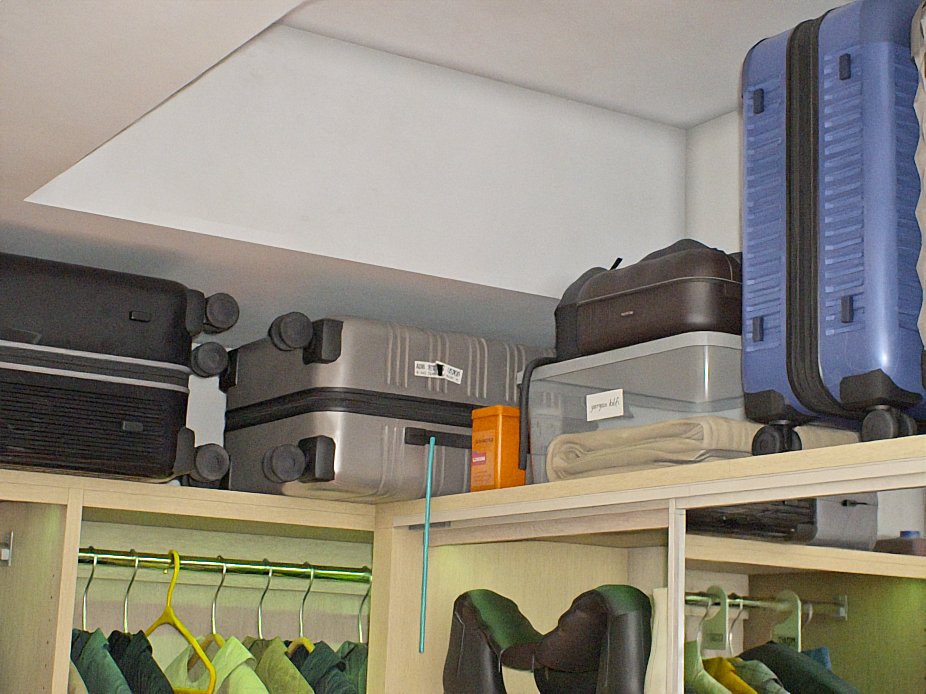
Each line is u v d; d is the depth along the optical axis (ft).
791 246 6.305
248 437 8.607
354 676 9.296
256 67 7.868
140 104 5.839
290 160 7.893
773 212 6.424
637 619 7.121
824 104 6.251
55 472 7.626
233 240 7.696
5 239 7.842
